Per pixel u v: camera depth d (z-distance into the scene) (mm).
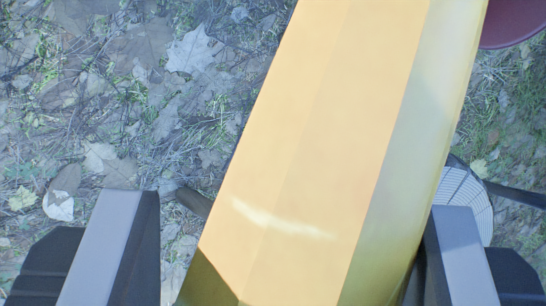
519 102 1889
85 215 1504
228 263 115
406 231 114
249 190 115
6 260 1472
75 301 105
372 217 110
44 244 123
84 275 110
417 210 114
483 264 115
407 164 111
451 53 110
